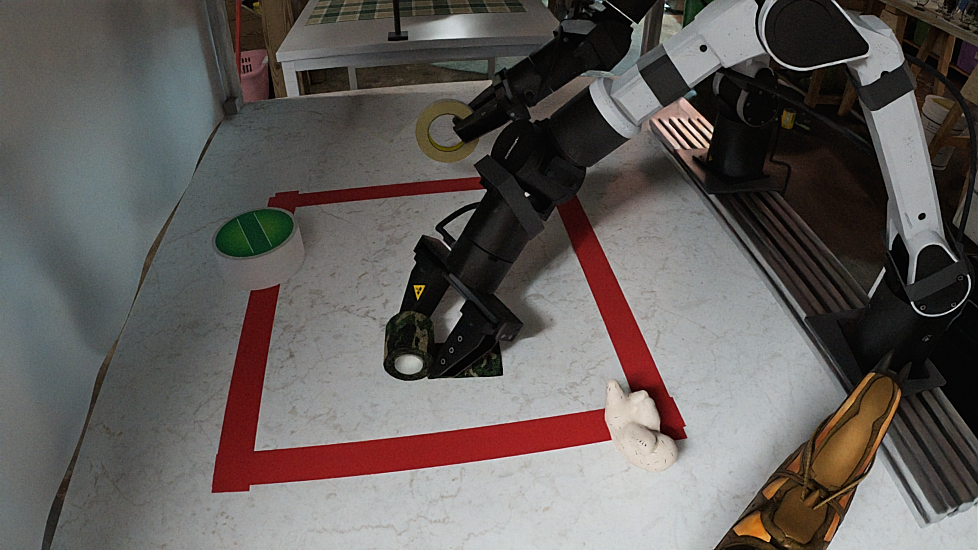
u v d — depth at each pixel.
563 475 0.493
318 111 1.079
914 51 4.866
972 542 0.408
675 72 0.416
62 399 0.481
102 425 0.515
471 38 1.625
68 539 0.415
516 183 0.492
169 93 0.807
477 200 0.829
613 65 0.669
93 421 0.518
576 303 0.664
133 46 0.676
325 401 0.553
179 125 0.849
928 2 2.657
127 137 0.674
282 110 1.090
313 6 1.995
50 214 0.487
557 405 0.553
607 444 0.518
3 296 0.407
